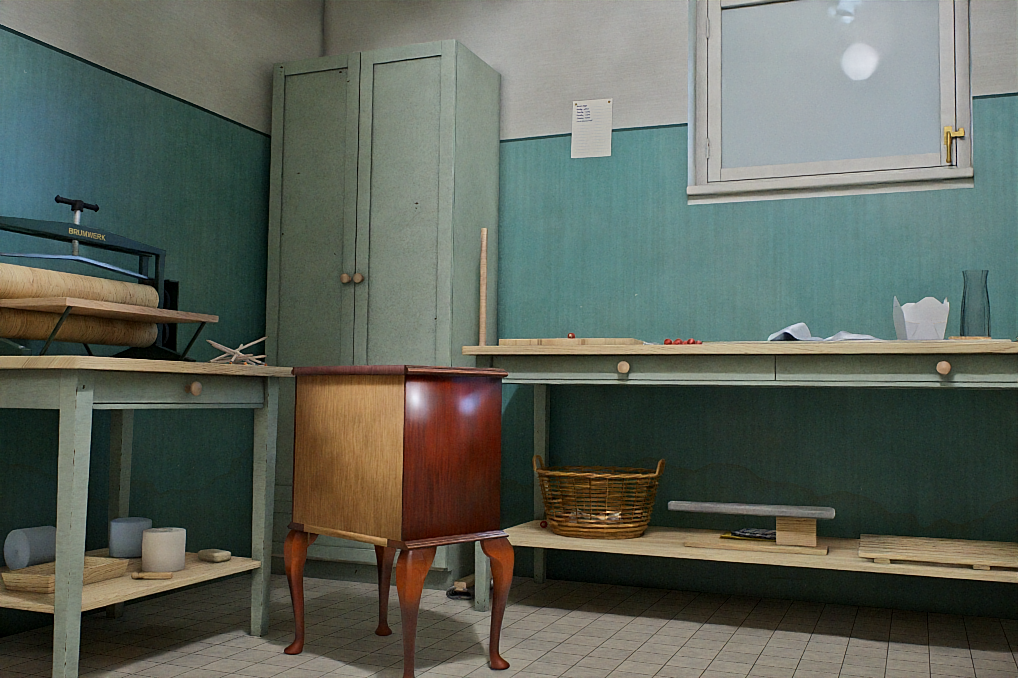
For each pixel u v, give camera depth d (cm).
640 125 352.5
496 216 368.9
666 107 349.3
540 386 349.8
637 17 355.5
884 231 319.4
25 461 267.7
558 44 366.4
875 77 338.5
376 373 227.6
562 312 359.0
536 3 370.8
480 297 337.4
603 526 300.0
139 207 308.2
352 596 319.5
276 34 375.6
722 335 336.8
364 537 228.1
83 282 242.1
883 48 338.2
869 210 321.5
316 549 344.9
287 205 359.7
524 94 370.3
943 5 329.4
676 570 337.5
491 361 304.2
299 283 355.6
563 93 364.4
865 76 339.8
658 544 292.5
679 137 346.9
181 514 324.2
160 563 247.0
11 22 265.2
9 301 217.8
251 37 361.4
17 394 215.1
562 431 356.1
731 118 356.2
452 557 330.8
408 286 338.8
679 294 343.3
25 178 268.8
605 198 355.7
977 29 312.9
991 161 308.9
